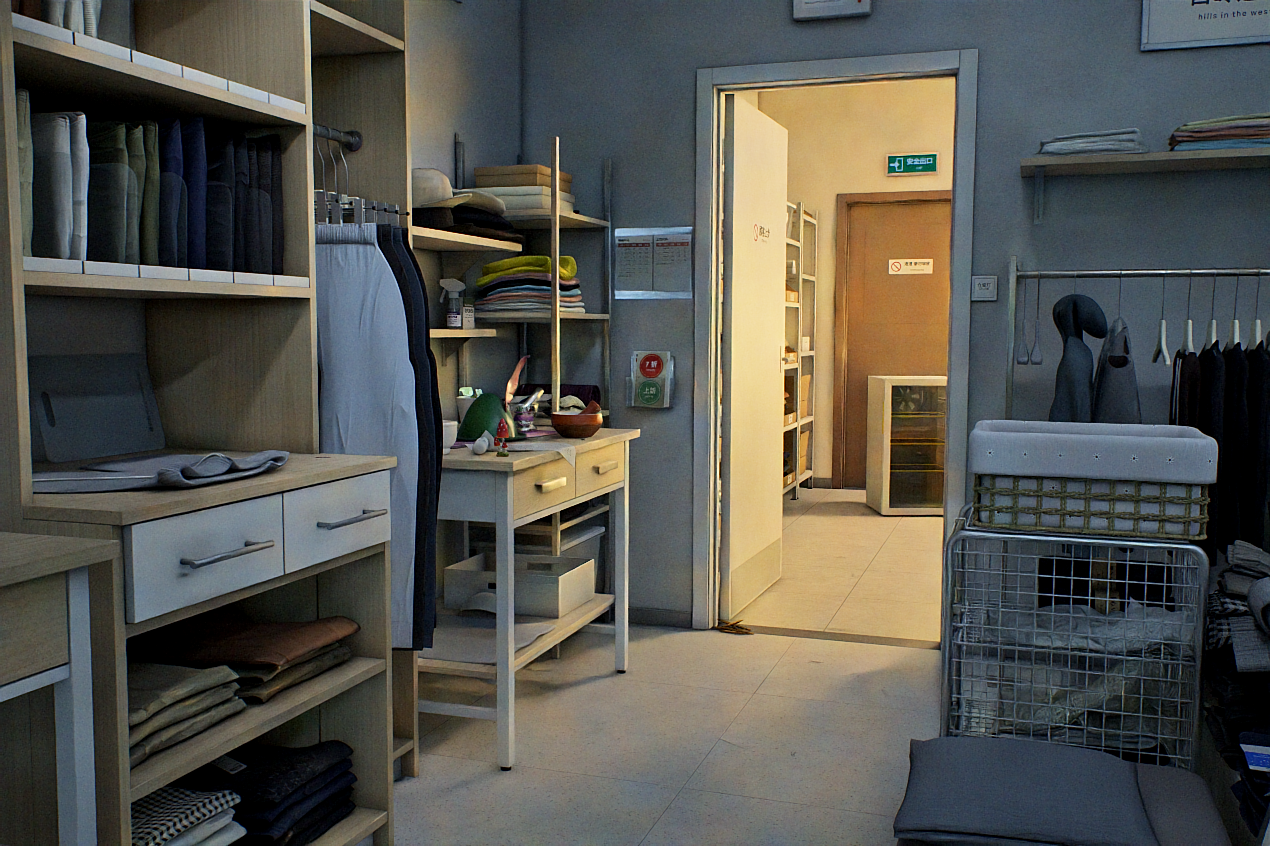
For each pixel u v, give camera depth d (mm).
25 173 1857
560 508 3301
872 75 4093
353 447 2734
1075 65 3885
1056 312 3714
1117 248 3887
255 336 2541
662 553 4488
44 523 1778
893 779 2978
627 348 4468
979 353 4054
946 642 2197
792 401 7943
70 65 1913
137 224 2099
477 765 3061
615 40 4387
